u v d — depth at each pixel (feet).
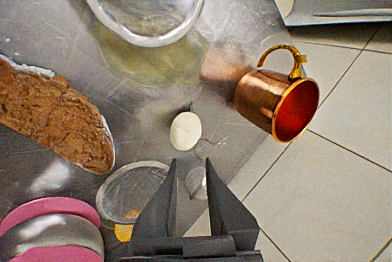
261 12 0.837
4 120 0.539
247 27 0.839
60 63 0.584
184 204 1.186
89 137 0.703
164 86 0.787
